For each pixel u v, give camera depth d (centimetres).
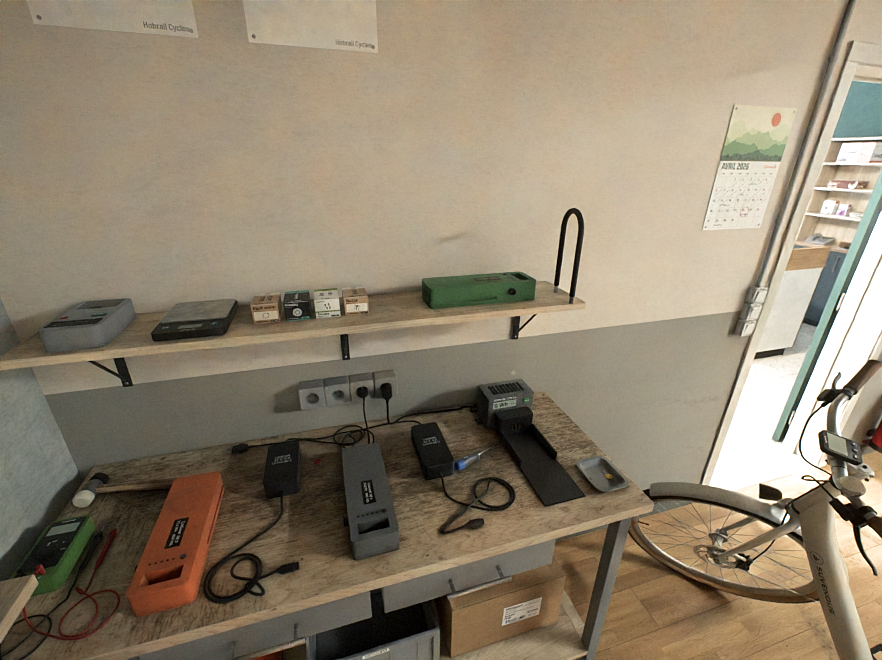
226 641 85.8
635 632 161.9
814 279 366.1
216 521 101.2
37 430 104.4
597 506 107.1
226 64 93.0
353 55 99.5
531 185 126.0
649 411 184.3
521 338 147.4
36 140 88.4
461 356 142.7
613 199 136.6
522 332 146.5
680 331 170.4
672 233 149.4
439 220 121.7
